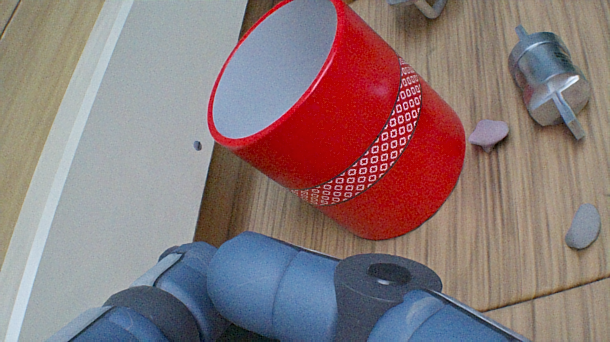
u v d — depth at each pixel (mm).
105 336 86
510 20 323
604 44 271
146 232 308
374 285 90
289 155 258
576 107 261
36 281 254
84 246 278
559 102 249
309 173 267
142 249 303
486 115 304
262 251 99
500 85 306
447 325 81
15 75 321
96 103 310
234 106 304
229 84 304
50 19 350
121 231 297
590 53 275
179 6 380
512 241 258
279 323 95
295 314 93
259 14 507
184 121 352
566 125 267
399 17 394
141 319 92
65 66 349
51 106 333
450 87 331
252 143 254
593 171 246
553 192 255
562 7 301
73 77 346
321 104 245
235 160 431
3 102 310
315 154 258
